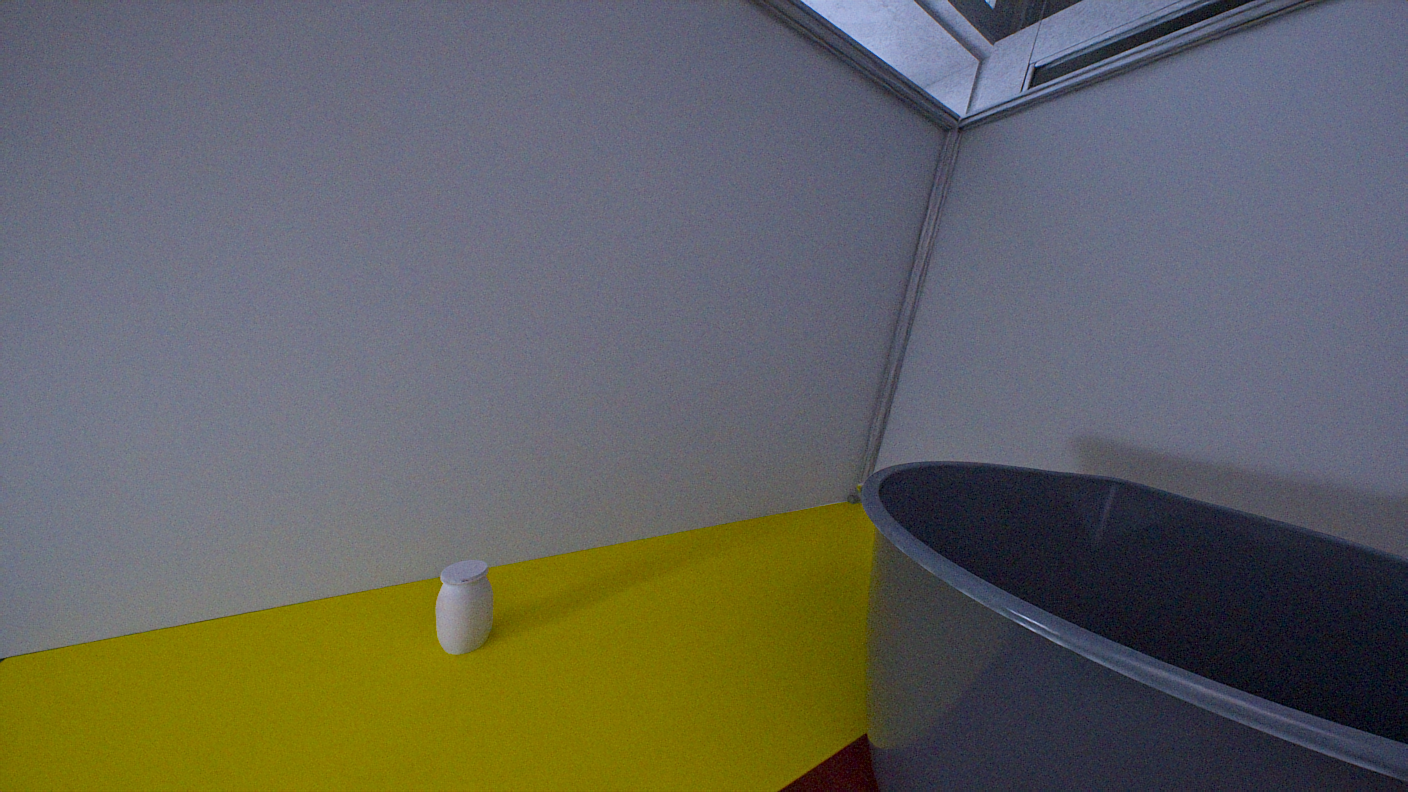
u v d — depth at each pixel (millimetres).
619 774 289
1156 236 519
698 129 494
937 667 201
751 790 287
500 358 457
